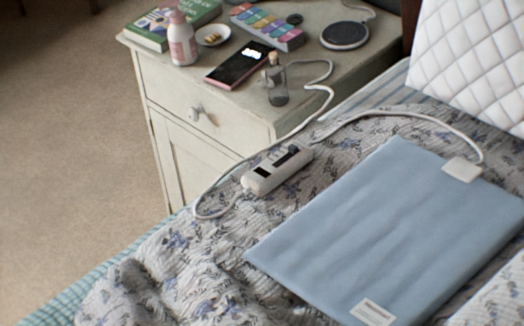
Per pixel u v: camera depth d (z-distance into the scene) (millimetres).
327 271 1531
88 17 3672
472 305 1339
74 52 3501
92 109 3223
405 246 1548
